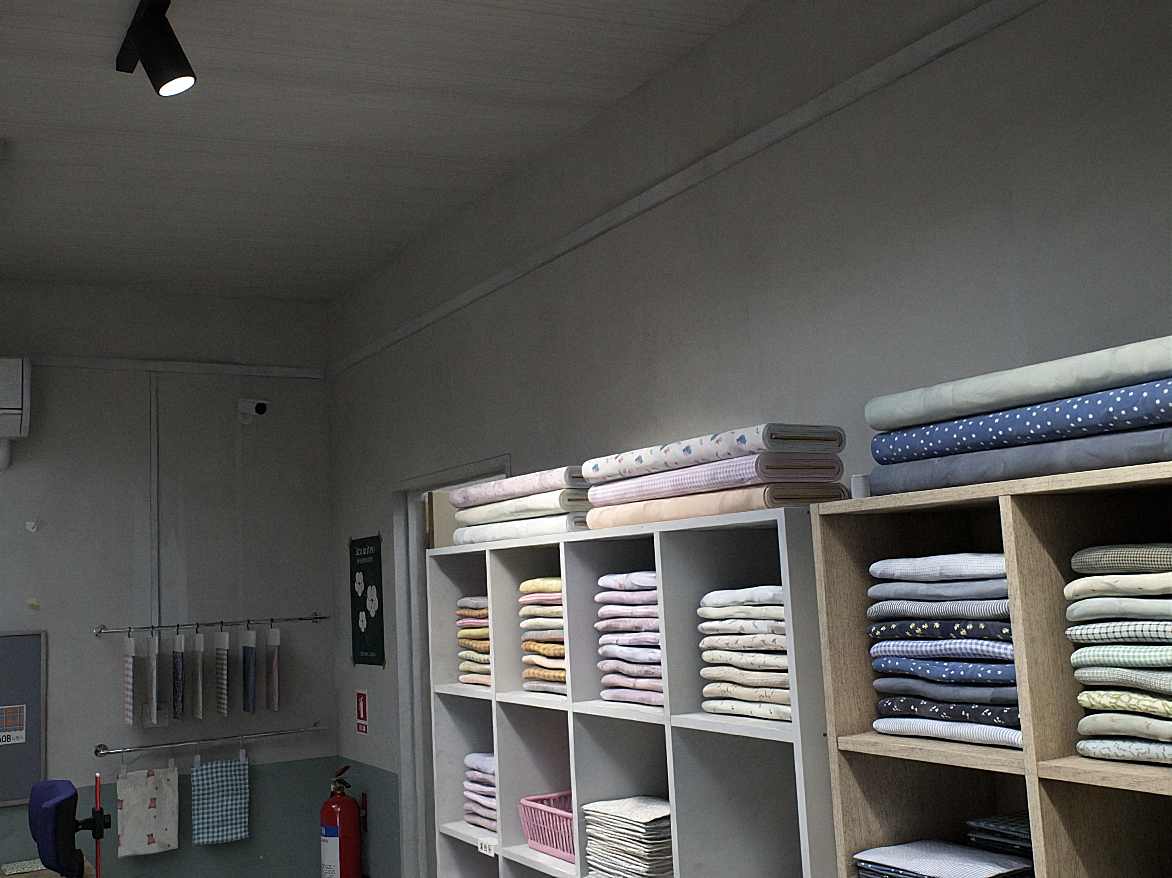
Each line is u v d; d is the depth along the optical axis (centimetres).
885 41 211.8
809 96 229.2
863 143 216.1
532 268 323.5
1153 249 165.6
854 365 216.8
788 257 233.5
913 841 174.5
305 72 264.7
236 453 453.8
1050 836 139.5
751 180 244.2
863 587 176.3
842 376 219.5
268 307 468.7
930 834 176.5
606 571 243.6
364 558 436.4
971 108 194.4
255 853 436.5
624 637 228.2
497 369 344.4
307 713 454.2
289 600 456.7
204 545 442.5
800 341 229.9
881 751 161.9
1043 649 143.5
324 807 421.6
